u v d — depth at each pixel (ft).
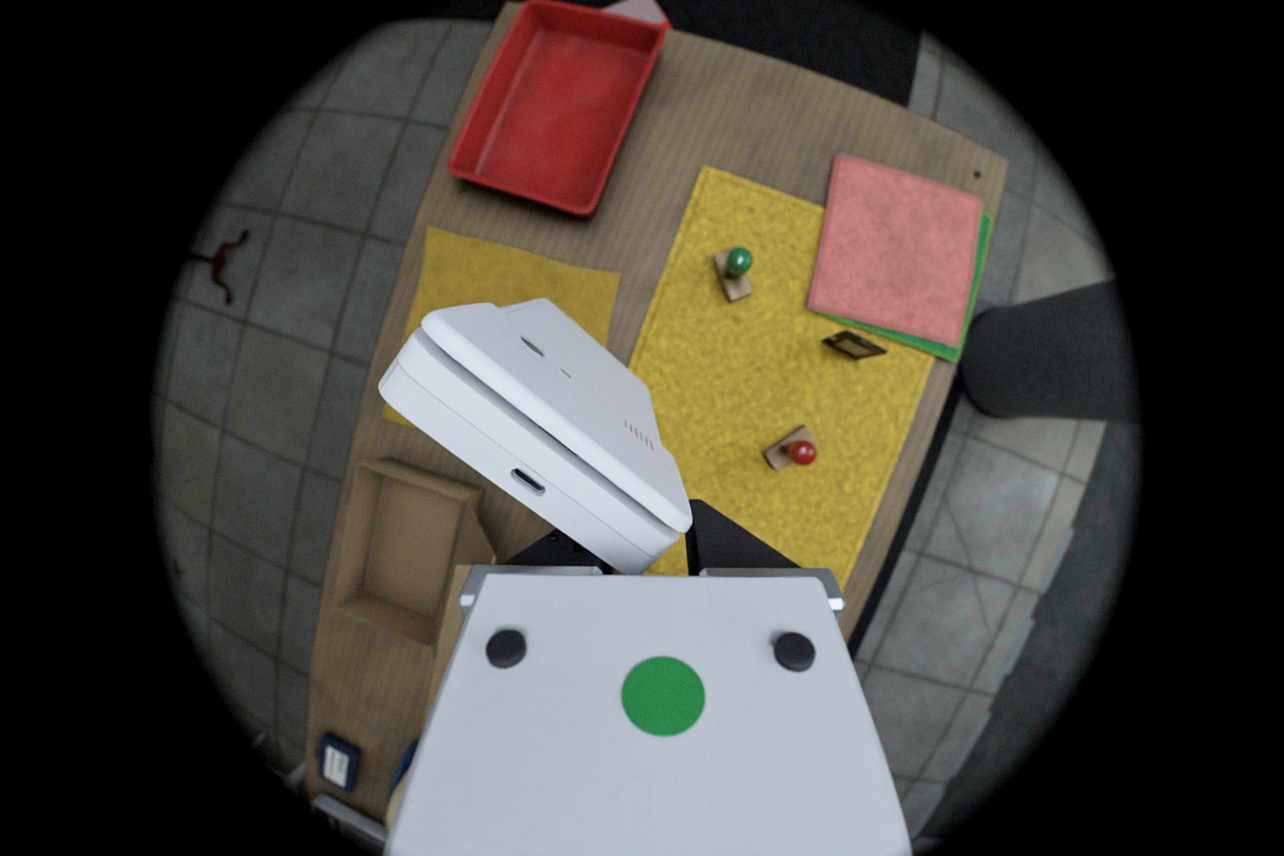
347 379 4.922
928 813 5.087
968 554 4.757
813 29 4.296
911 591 4.827
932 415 1.788
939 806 5.072
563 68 1.720
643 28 1.563
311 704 2.066
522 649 0.205
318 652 2.031
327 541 5.117
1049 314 3.324
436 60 4.535
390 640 1.999
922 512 4.742
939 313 1.705
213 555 5.249
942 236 1.685
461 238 1.811
